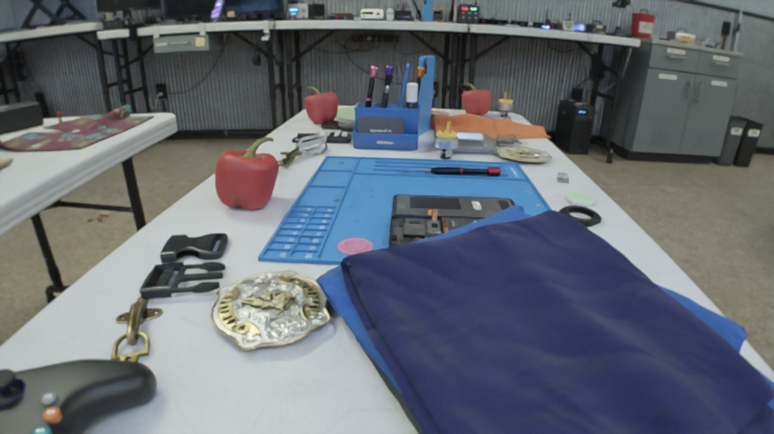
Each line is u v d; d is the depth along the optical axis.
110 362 0.235
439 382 0.233
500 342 0.271
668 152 2.959
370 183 0.609
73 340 0.288
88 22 2.364
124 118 1.033
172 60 3.061
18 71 2.817
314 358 0.290
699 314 0.279
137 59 2.725
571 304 0.291
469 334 0.278
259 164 0.487
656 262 0.419
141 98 3.164
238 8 2.744
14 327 1.153
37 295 1.318
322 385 0.268
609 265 0.329
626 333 0.273
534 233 0.372
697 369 0.242
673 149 2.950
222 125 3.295
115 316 0.319
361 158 0.720
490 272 0.337
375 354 0.276
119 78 2.617
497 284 0.327
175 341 0.298
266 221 0.491
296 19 2.788
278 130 0.915
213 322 0.304
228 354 0.289
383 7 2.986
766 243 1.813
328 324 0.325
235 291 0.340
